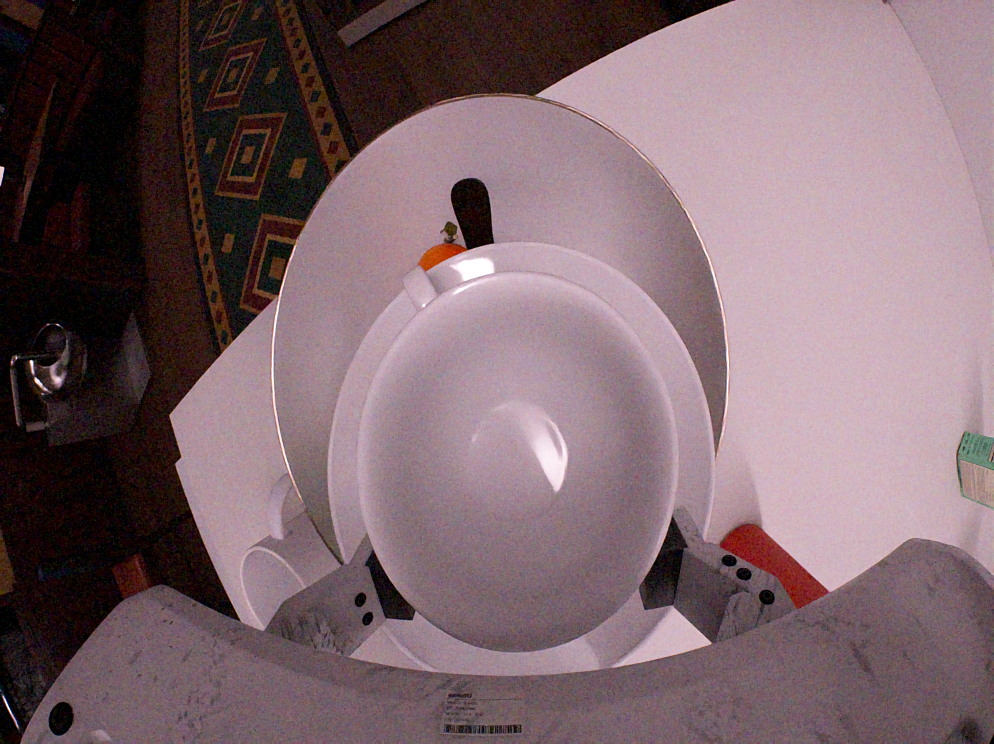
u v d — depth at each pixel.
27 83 0.683
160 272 1.363
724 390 0.138
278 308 0.175
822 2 0.210
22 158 0.963
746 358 0.242
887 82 0.193
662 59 0.253
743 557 0.207
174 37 1.454
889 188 0.204
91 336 1.270
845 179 0.218
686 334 0.171
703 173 0.249
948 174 0.169
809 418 0.229
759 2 0.230
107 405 1.158
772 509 0.234
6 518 0.556
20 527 0.642
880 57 0.193
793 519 0.229
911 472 0.194
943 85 0.143
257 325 0.319
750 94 0.238
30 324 0.797
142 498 1.423
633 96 0.258
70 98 1.119
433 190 0.217
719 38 0.242
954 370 0.175
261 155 1.228
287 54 1.222
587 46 1.014
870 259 0.213
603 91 0.263
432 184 0.213
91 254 1.063
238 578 0.330
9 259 0.535
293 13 1.228
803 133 0.227
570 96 0.268
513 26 1.057
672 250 0.164
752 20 0.233
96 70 1.086
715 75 0.244
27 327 0.784
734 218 0.244
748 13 0.234
